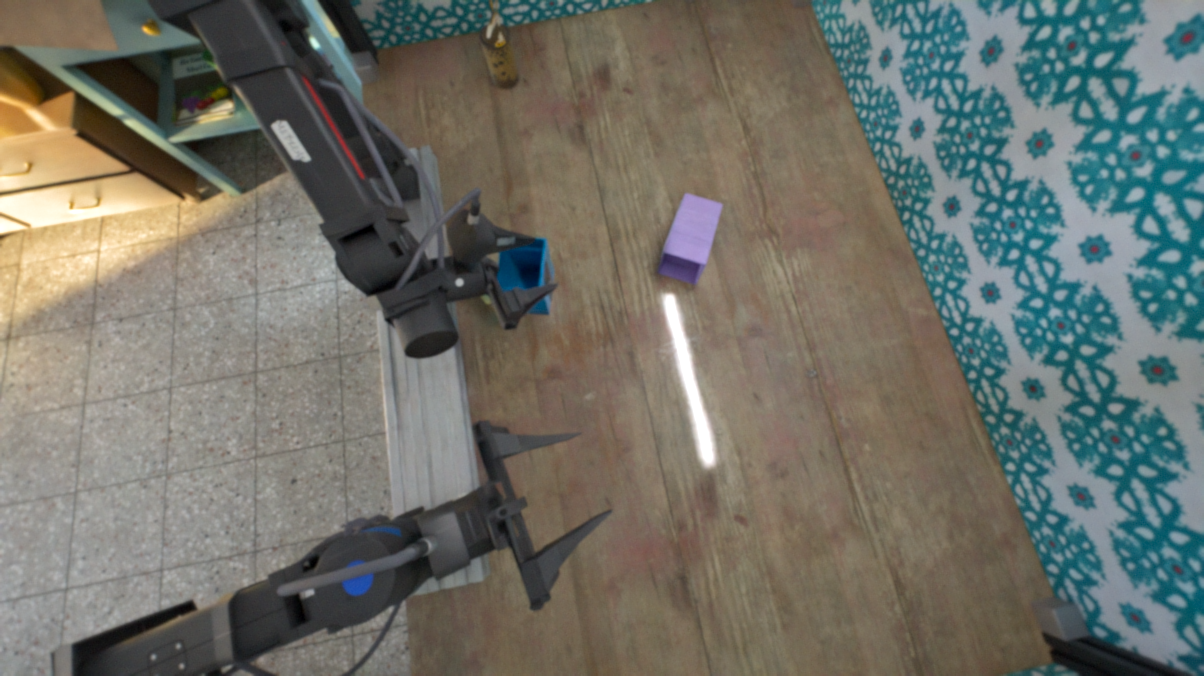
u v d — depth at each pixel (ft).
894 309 2.524
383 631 1.849
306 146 1.319
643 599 2.179
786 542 2.233
